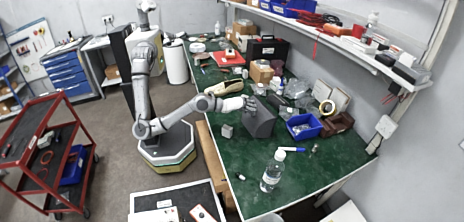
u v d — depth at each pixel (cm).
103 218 114.5
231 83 117.3
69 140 109.5
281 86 111.0
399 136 64.4
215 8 262.3
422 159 52.2
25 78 198.3
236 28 180.0
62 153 103.8
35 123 83.5
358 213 85.0
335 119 89.5
